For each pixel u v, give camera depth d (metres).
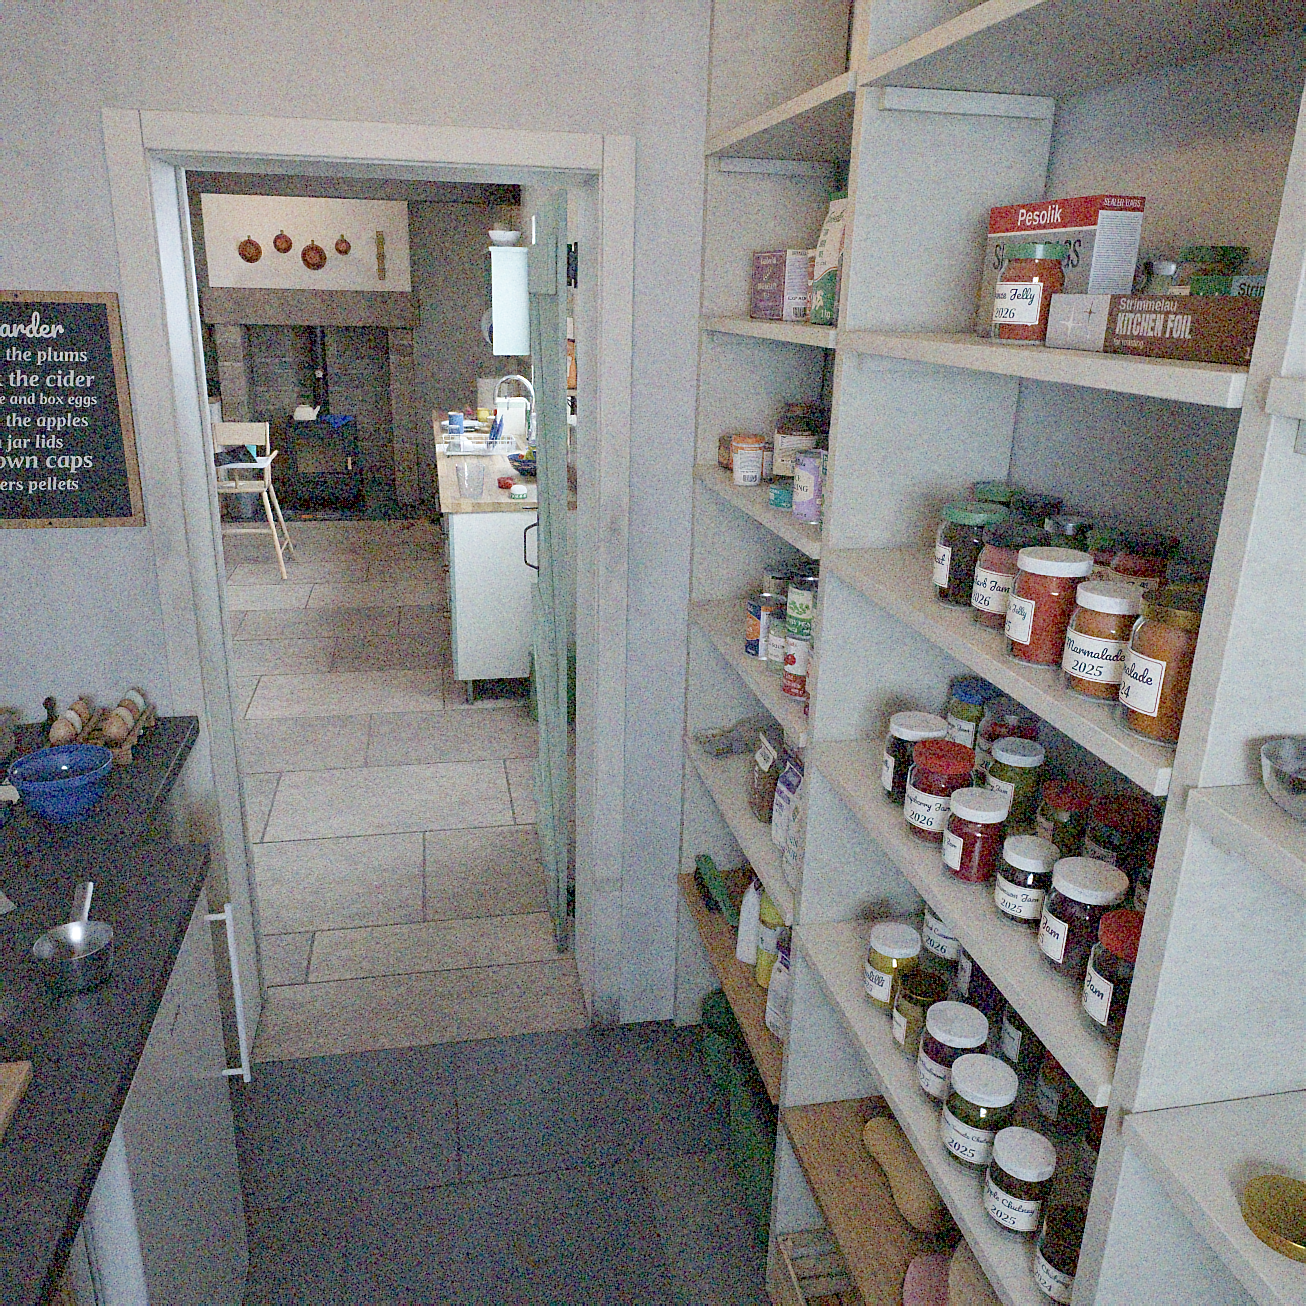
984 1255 1.150
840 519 1.536
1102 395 1.348
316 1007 2.764
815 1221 1.948
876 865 1.733
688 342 2.236
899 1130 1.716
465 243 8.835
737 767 2.309
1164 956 0.858
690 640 2.404
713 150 2.024
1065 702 0.975
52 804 1.753
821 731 1.637
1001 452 1.553
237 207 8.059
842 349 1.442
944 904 1.210
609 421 2.238
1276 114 1.061
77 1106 1.183
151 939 1.485
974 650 1.120
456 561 4.578
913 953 1.497
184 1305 1.505
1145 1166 0.876
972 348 1.100
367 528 8.210
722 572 2.369
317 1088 2.486
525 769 4.162
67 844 1.728
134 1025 1.313
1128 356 0.946
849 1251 1.573
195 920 1.663
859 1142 1.776
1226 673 0.784
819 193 2.159
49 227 1.951
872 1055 1.442
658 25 2.044
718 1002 2.631
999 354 1.049
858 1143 1.774
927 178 1.412
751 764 2.326
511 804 3.884
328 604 6.240
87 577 2.150
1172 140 1.207
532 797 3.935
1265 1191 0.808
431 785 4.009
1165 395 0.816
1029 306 1.098
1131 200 1.115
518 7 1.987
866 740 1.648
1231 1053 0.906
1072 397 1.412
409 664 5.285
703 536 2.334
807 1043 1.818
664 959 2.702
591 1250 2.085
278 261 8.226
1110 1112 0.936
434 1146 2.327
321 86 1.965
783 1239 1.927
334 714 4.649
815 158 2.081
